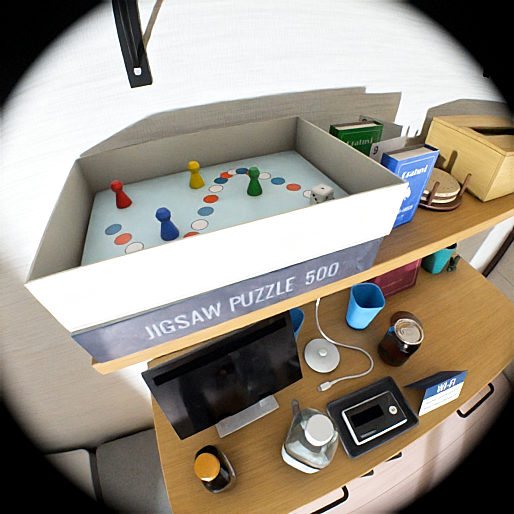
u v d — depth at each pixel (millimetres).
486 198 327
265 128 305
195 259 160
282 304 234
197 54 240
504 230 937
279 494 364
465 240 810
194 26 222
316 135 282
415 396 458
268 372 430
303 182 269
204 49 239
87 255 201
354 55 294
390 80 333
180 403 377
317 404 464
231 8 222
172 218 232
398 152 243
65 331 411
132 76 228
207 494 366
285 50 266
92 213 245
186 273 165
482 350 508
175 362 355
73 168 237
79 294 145
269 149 326
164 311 177
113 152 262
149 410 740
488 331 539
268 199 248
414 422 419
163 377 354
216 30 231
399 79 337
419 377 484
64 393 528
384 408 433
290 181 271
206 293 183
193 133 280
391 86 340
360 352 533
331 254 208
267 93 292
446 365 495
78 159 252
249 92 284
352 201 177
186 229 219
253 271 188
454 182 329
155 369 347
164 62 234
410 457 961
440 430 1021
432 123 373
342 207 177
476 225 296
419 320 570
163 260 152
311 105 320
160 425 445
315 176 277
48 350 424
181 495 364
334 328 577
